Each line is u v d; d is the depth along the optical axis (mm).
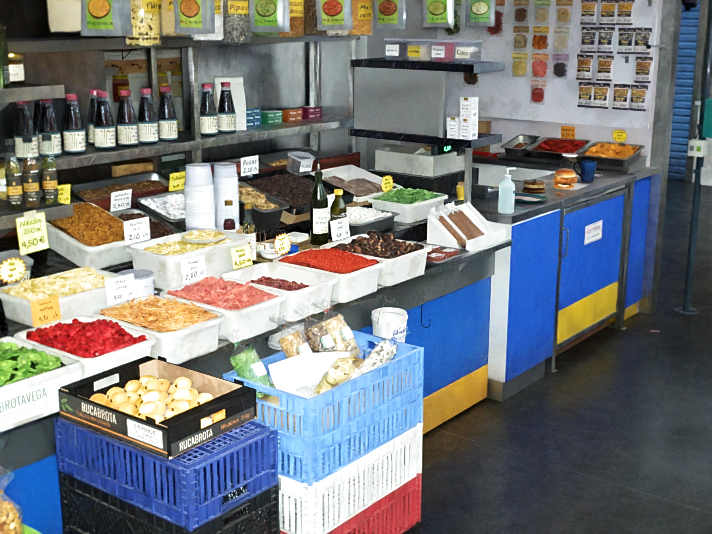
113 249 3407
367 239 3845
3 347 2532
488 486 3832
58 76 3944
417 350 2766
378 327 3675
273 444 2453
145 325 2854
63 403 2464
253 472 2408
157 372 2681
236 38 3905
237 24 3891
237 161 4707
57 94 3148
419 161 4792
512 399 4683
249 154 4868
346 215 3983
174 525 2298
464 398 4501
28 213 3130
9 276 3039
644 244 5878
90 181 4057
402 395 2738
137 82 6545
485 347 4583
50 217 3201
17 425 2431
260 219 3971
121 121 3917
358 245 3756
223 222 3827
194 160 4211
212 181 3723
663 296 6358
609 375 4991
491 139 4618
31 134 3570
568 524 3552
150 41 3552
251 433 2427
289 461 2596
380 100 4782
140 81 6564
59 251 3439
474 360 4519
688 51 10283
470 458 4069
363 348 2913
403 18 4056
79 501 2610
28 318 2932
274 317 3160
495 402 4647
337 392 2505
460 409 4488
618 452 4128
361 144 5047
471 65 4398
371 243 3787
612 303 5599
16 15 3742
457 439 4248
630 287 5809
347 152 5114
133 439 2319
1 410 2387
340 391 2514
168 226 3702
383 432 2708
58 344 2696
